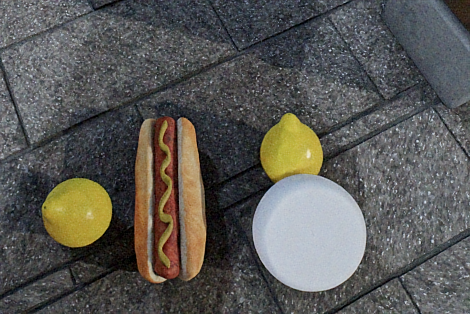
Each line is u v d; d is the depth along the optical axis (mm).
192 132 540
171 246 483
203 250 493
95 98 598
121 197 550
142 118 590
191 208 500
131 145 575
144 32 637
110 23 642
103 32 636
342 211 480
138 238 495
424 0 550
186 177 512
